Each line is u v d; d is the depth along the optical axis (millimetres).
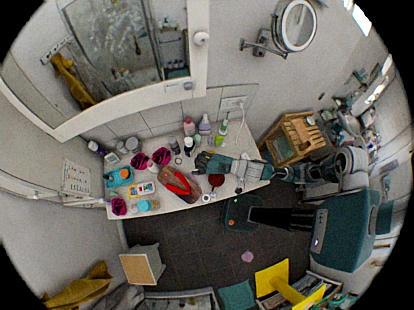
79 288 250
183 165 747
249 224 1147
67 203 584
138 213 647
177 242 1294
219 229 1349
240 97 641
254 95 669
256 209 1065
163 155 709
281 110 880
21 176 141
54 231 401
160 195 687
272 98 720
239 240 1290
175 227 1362
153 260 974
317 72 496
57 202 534
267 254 1191
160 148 742
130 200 672
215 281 1090
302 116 949
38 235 245
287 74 528
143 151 780
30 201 283
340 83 572
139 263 827
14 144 116
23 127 160
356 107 1112
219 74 497
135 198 677
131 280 743
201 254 1239
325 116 935
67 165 419
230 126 838
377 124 1048
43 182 252
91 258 618
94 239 777
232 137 809
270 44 361
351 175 168
